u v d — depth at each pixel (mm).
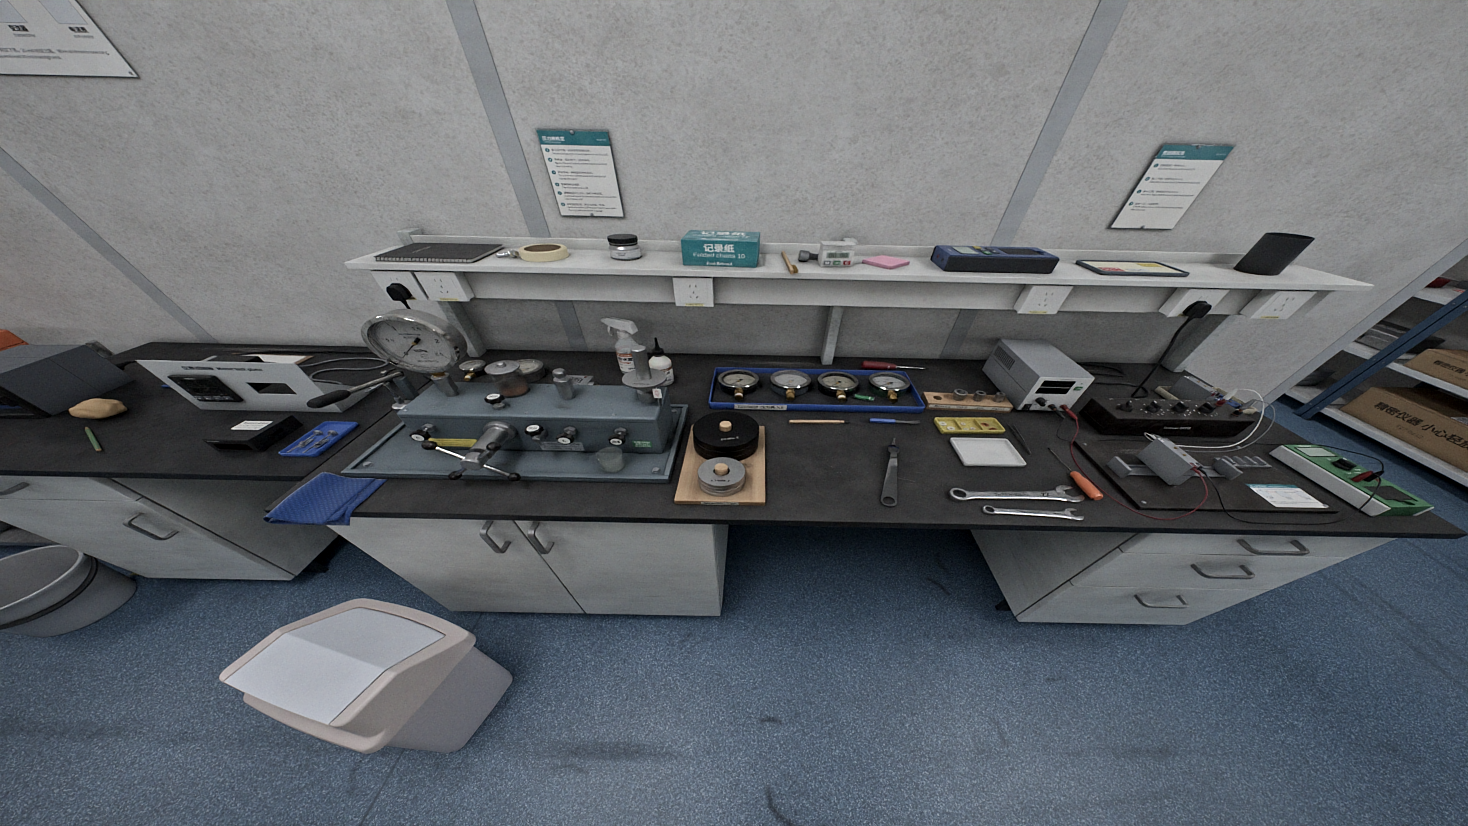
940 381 1260
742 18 797
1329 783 1060
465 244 1042
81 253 1159
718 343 1356
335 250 1143
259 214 1075
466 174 1001
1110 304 1025
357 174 1004
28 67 860
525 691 1196
